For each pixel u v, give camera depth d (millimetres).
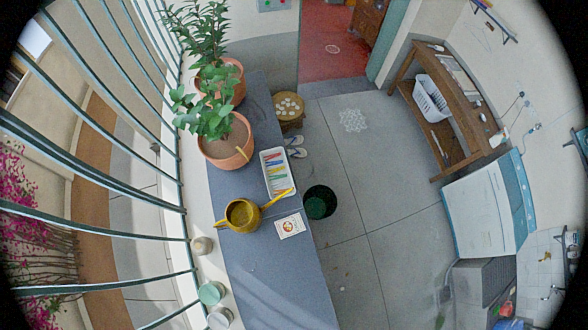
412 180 1750
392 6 1230
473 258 1299
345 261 1530
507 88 831
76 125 2030
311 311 645
